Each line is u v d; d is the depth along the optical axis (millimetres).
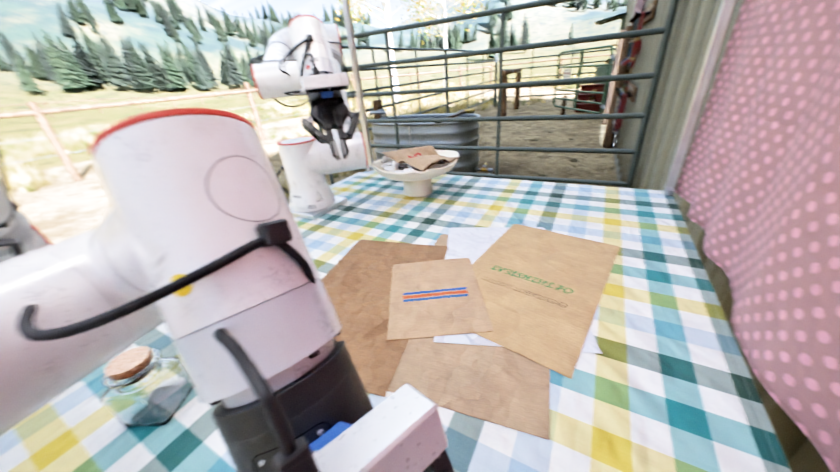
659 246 667
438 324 513
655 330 468
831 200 326
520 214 867
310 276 170
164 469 353
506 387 405
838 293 304
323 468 121
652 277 578
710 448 325
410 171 955
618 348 445
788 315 357
